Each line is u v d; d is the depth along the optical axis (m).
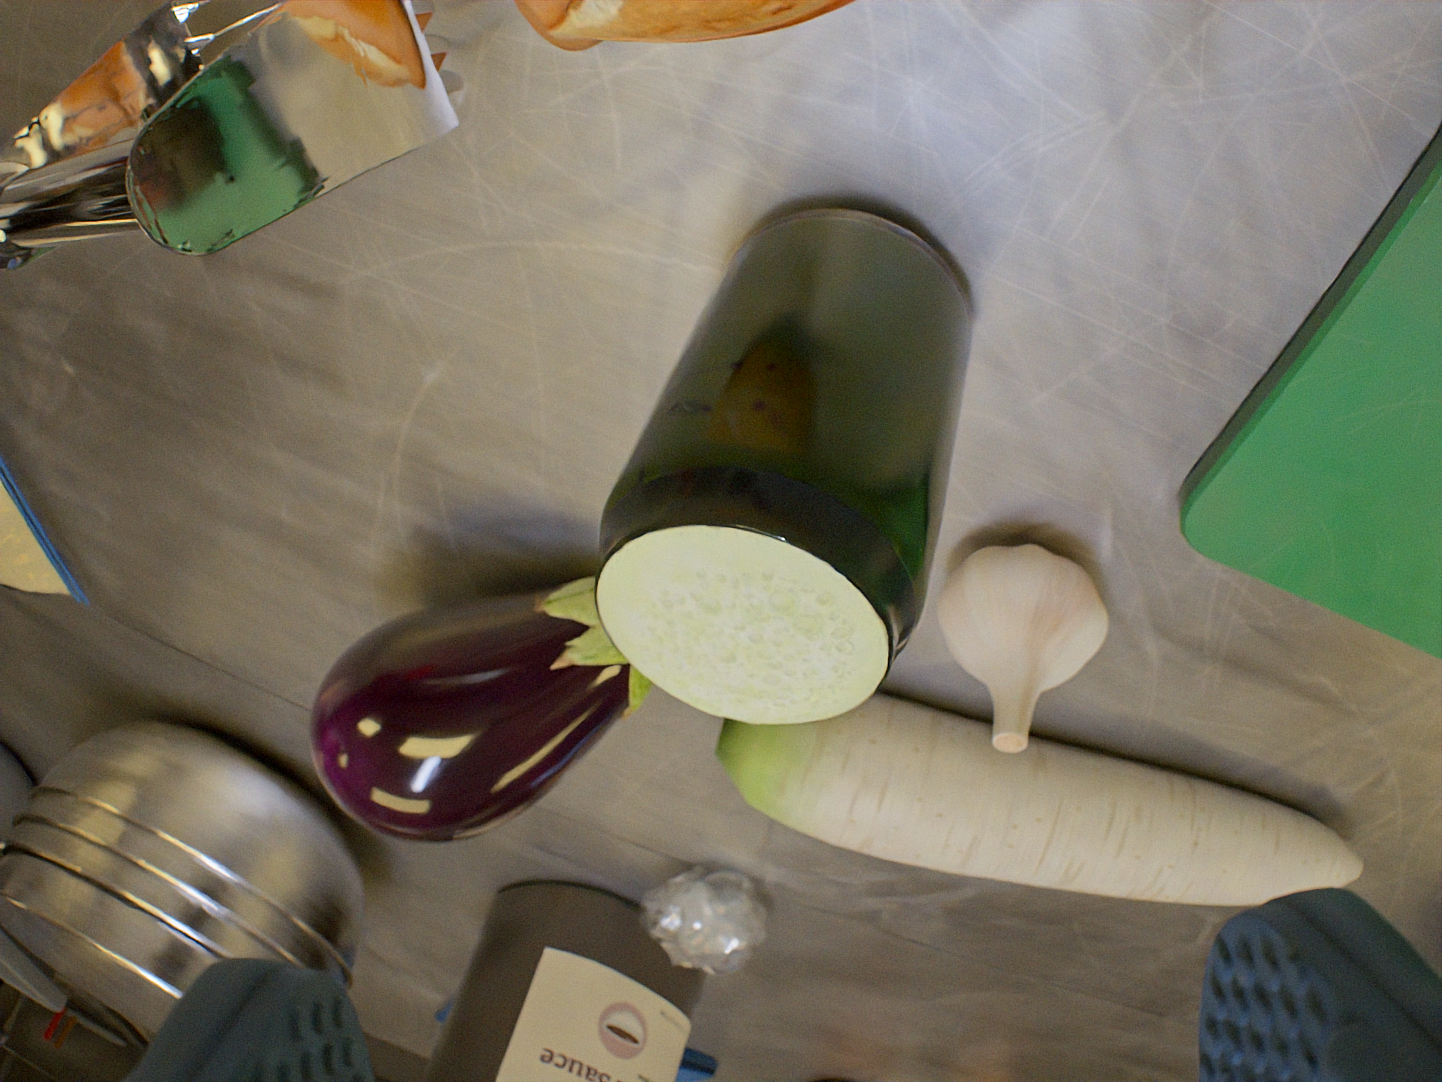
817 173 0.299
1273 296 0.289
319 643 0.552
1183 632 0.393
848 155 0.293
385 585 0.496
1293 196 0.266
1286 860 0.426
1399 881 0.479
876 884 0.589
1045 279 0.305
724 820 0.575
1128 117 0.264
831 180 0.300
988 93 0.270
